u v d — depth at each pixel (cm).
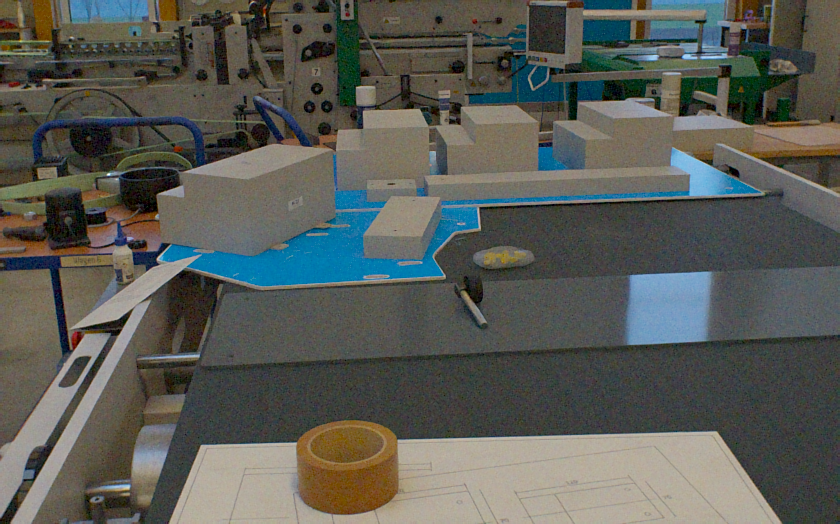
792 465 98.0
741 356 125.7
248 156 187.8
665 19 598.5
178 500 93.7
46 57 614.3
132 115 530.1
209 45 543.2
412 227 173.7
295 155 188.0
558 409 111.5
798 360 124.0
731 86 558.6
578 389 116.7
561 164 246.9
